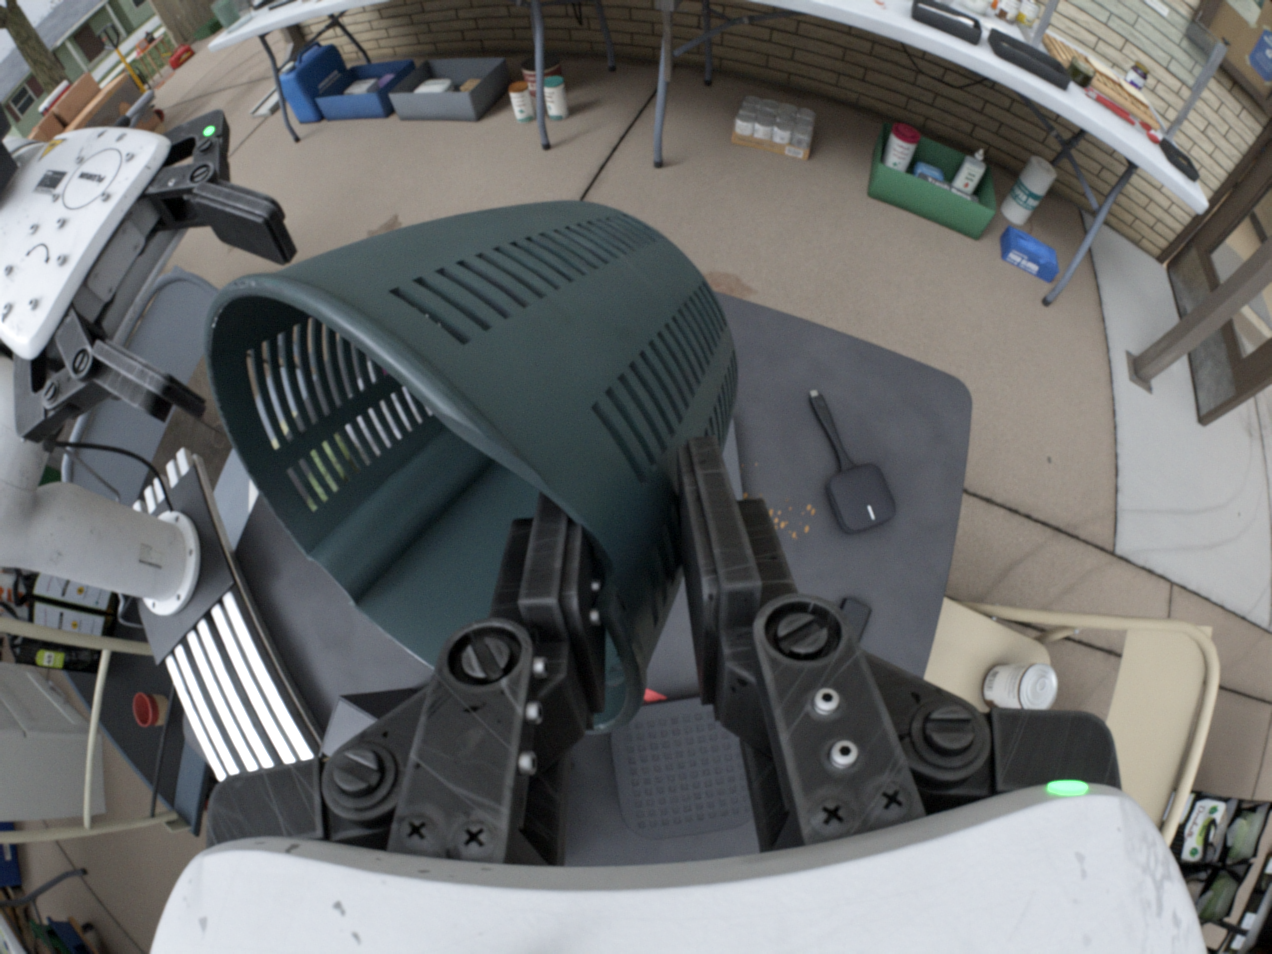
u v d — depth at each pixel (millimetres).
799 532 488
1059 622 594
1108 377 1297
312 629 475
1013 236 1396
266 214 126
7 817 454
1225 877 429
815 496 498
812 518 491
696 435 112
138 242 126
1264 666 885
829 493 489
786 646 58
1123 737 421
